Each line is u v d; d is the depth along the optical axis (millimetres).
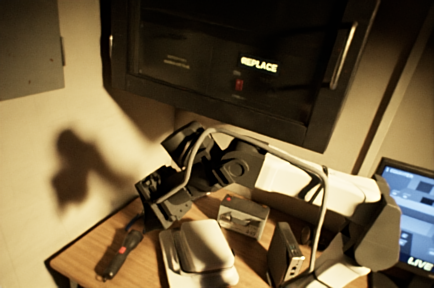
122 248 817
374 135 902
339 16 507
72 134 763
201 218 1035
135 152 1034
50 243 819
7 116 601
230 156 465
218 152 513
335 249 528
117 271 777
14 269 740
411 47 790
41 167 713
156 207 554
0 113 587
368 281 901
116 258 793
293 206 1115
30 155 676
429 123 835
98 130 841
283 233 819
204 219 1033
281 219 1097
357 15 492
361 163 954
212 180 502
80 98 749
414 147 873
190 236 857
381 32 806
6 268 718
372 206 447
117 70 744
